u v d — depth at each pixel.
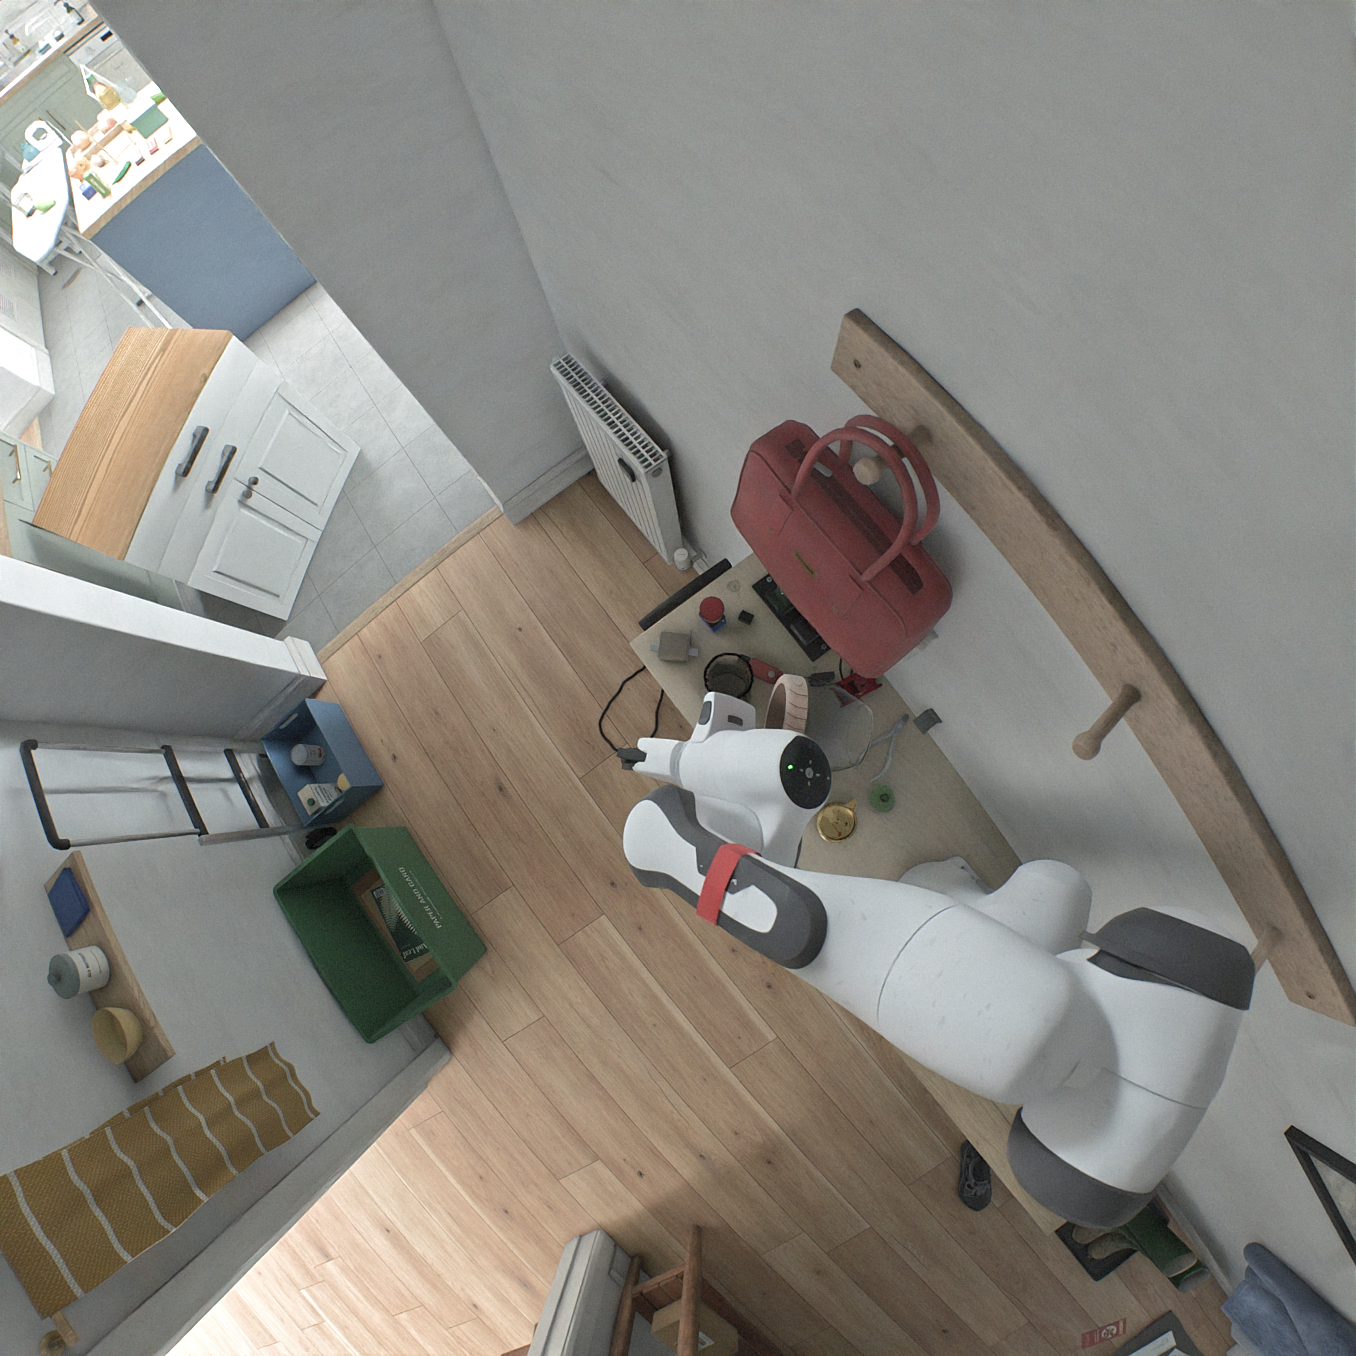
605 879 1.812
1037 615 0.516
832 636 0.696
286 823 1.815
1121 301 0.243
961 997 0.291
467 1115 1.721
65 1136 0.629
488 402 1.418
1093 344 0.279
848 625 0.640
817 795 0.541
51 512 1.298
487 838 1.853
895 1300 1.511
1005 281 0.301
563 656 1.919
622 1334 1.239
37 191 1.510
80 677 1.100
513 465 1.726
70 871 0.873
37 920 0.828
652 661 1.000
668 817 0.510
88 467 1.305
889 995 0.328
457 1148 1.703
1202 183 0.166
